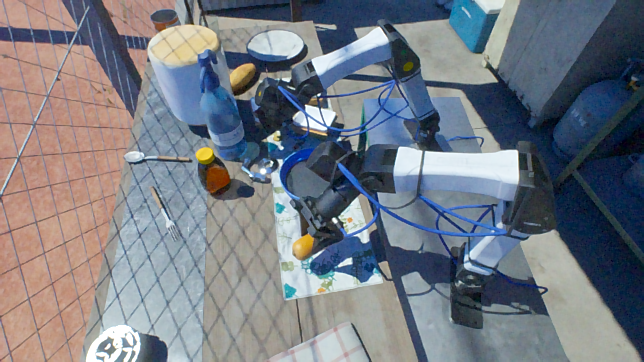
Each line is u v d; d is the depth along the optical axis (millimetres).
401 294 844
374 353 689
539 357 756
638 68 1802
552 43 1831
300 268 798
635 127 1648
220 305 751
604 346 1372
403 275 872
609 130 1455
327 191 659
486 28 2423
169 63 853
